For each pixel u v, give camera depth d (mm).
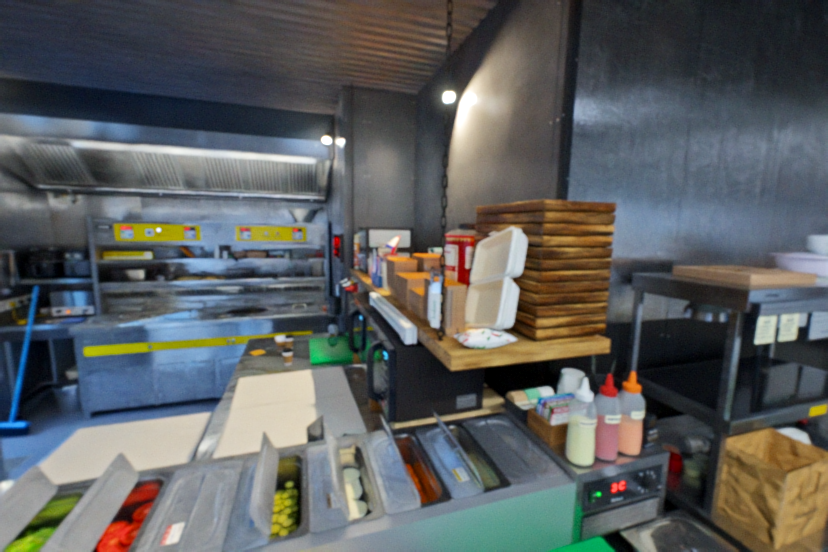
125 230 3585
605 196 1394
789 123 1653
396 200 3002
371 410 1812
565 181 1327
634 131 1394
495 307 1093
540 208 1026
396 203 3005
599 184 1377
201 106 3155
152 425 1819
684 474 1381
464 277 1501
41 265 3371
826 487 1121
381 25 1926
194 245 4201
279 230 4023
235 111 3238
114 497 855
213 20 1909
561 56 1315
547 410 1147
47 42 2183
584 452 990
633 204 1441
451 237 1513
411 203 3045
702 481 1344
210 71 2543
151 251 3815
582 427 988
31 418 3334
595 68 1303
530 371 1540
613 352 1516
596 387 1168
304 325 3827
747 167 1609
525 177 1540
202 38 2104
